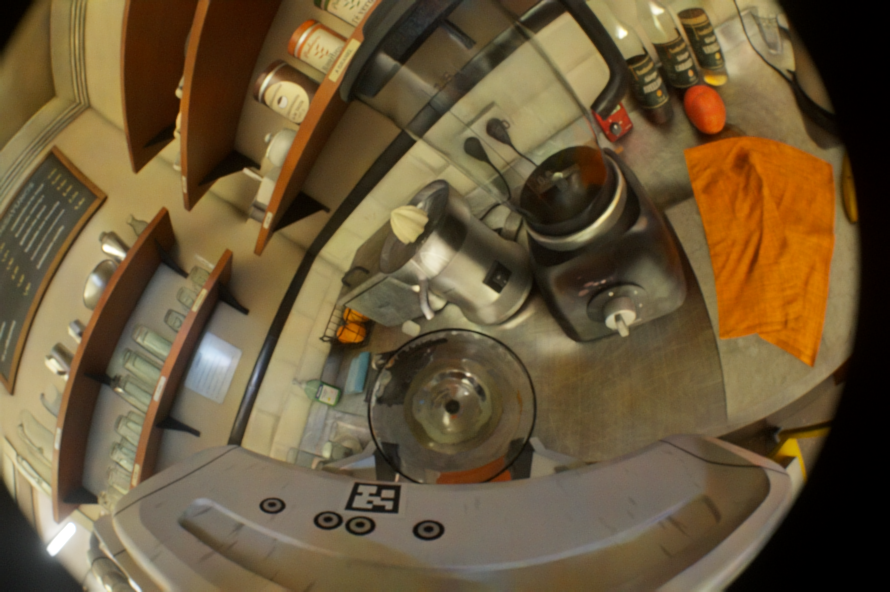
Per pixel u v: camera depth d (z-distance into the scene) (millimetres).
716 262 168
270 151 490
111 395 408
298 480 65
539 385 330
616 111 346
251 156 728
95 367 358
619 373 240
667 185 267
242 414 686
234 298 833
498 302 432
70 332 302
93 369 346
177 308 684
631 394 212
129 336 531
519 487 58
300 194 822
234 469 62
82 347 298
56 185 366
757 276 104
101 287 399
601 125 379
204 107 405
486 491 59
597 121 383
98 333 368
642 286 195
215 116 476
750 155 112
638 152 335
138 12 159
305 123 373
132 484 242
